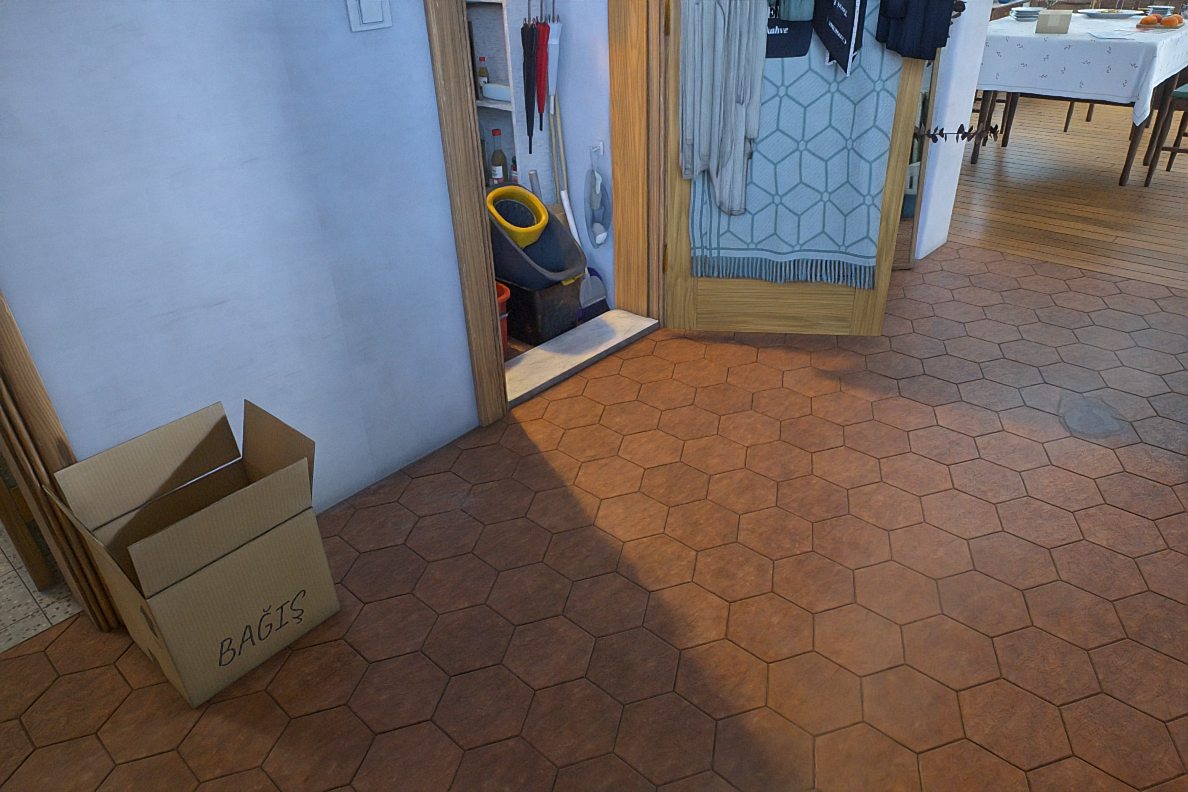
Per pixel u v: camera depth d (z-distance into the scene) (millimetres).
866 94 2314
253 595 1599
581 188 2967
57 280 1483
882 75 2276
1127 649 1615
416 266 2071
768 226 2618
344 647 1699
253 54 1607
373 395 2105
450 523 2038
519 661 1649
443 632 1724
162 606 1454
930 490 2079
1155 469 2119
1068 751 1427
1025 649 1625
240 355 1796
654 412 2458
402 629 1736
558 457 2272
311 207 1805
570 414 2467
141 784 1440
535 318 2776
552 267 2909
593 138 2828
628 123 2662
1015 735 1458
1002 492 2061
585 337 2852
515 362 2709
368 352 2048
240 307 1759
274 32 1623
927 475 2134
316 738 1509
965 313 2971
